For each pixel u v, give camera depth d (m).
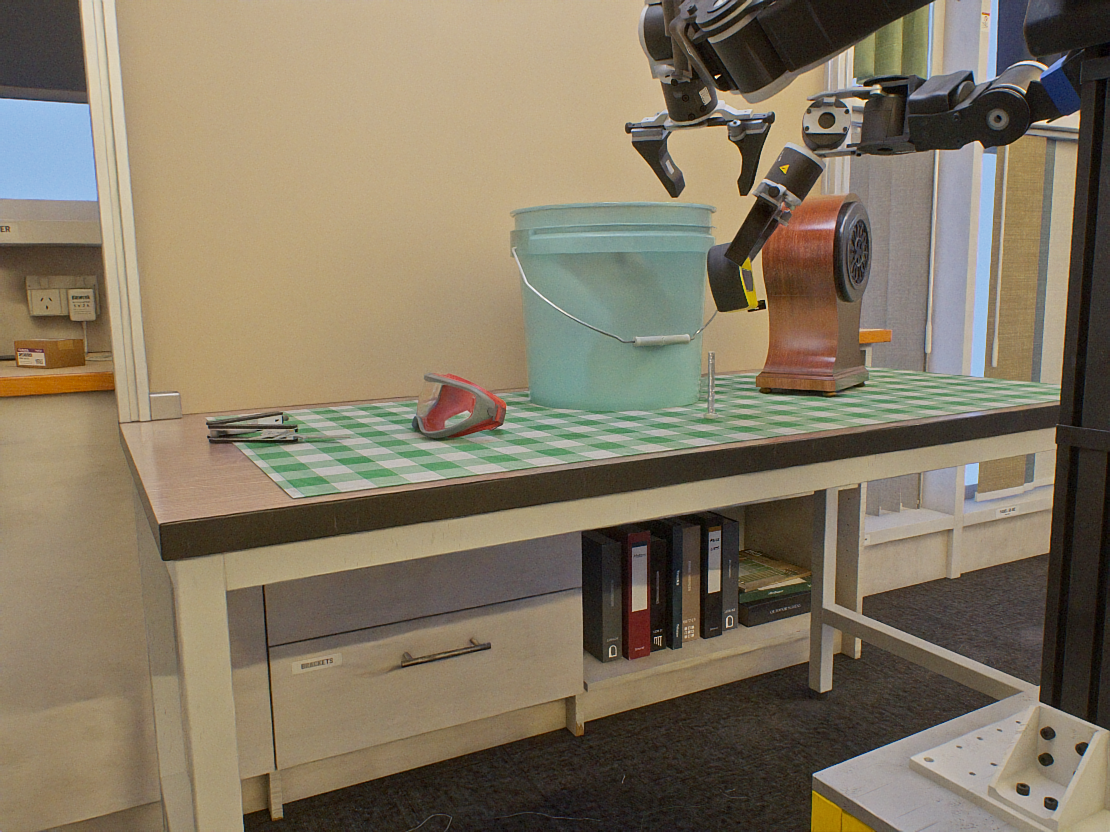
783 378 1.365
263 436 0.984
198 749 0.731
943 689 1.985
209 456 0.955
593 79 1.528
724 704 1.932
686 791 1.605
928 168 2.495
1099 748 0.711
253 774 1.489
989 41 2.671
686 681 1.977
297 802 1.591
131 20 1.183
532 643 1.706
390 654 1.575
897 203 2.501
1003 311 2.730
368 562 0.783
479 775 1.668
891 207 2.514
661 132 1.021
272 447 0.996
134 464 0.936
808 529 2.258
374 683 1.568
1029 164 2.699
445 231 1.433
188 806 1.206
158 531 0.696
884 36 2.355
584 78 1.520
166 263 1.241
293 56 1.288
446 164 1.420
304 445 1.005
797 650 2.121
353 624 1.536
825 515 1.871
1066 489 0.729
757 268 1.756
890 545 2.595
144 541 1.229
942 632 2.303
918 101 0.949
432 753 1.710
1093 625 0.719
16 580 1.292
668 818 1.525
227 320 1.289
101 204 1.158
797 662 2.126
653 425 1.105
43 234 1.528
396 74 1.363
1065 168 2.833
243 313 1.299
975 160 2.524
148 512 0.791
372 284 1.386
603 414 1.203
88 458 1.315
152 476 0.858
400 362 1.424
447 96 1.407
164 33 1.204
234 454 0.964
